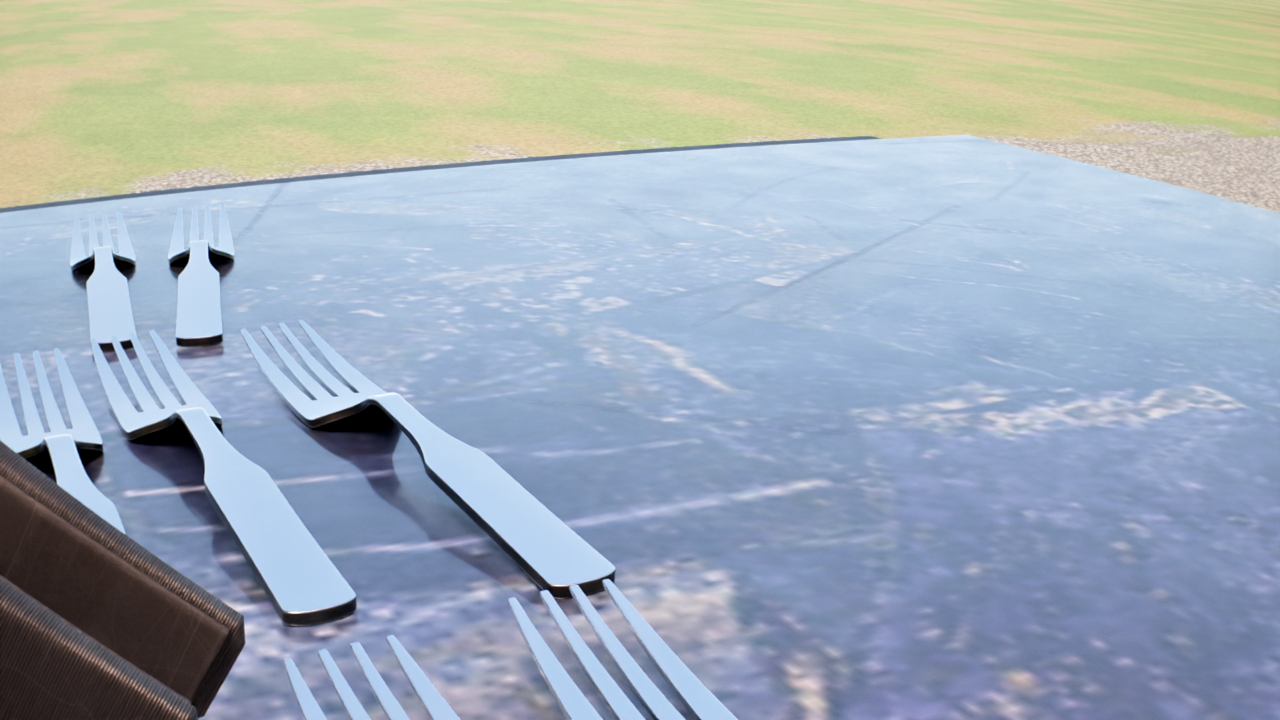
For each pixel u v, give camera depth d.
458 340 0.417
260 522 0.273
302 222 0.577
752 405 0.364
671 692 0.228
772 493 0.309
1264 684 0.225
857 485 0.313
